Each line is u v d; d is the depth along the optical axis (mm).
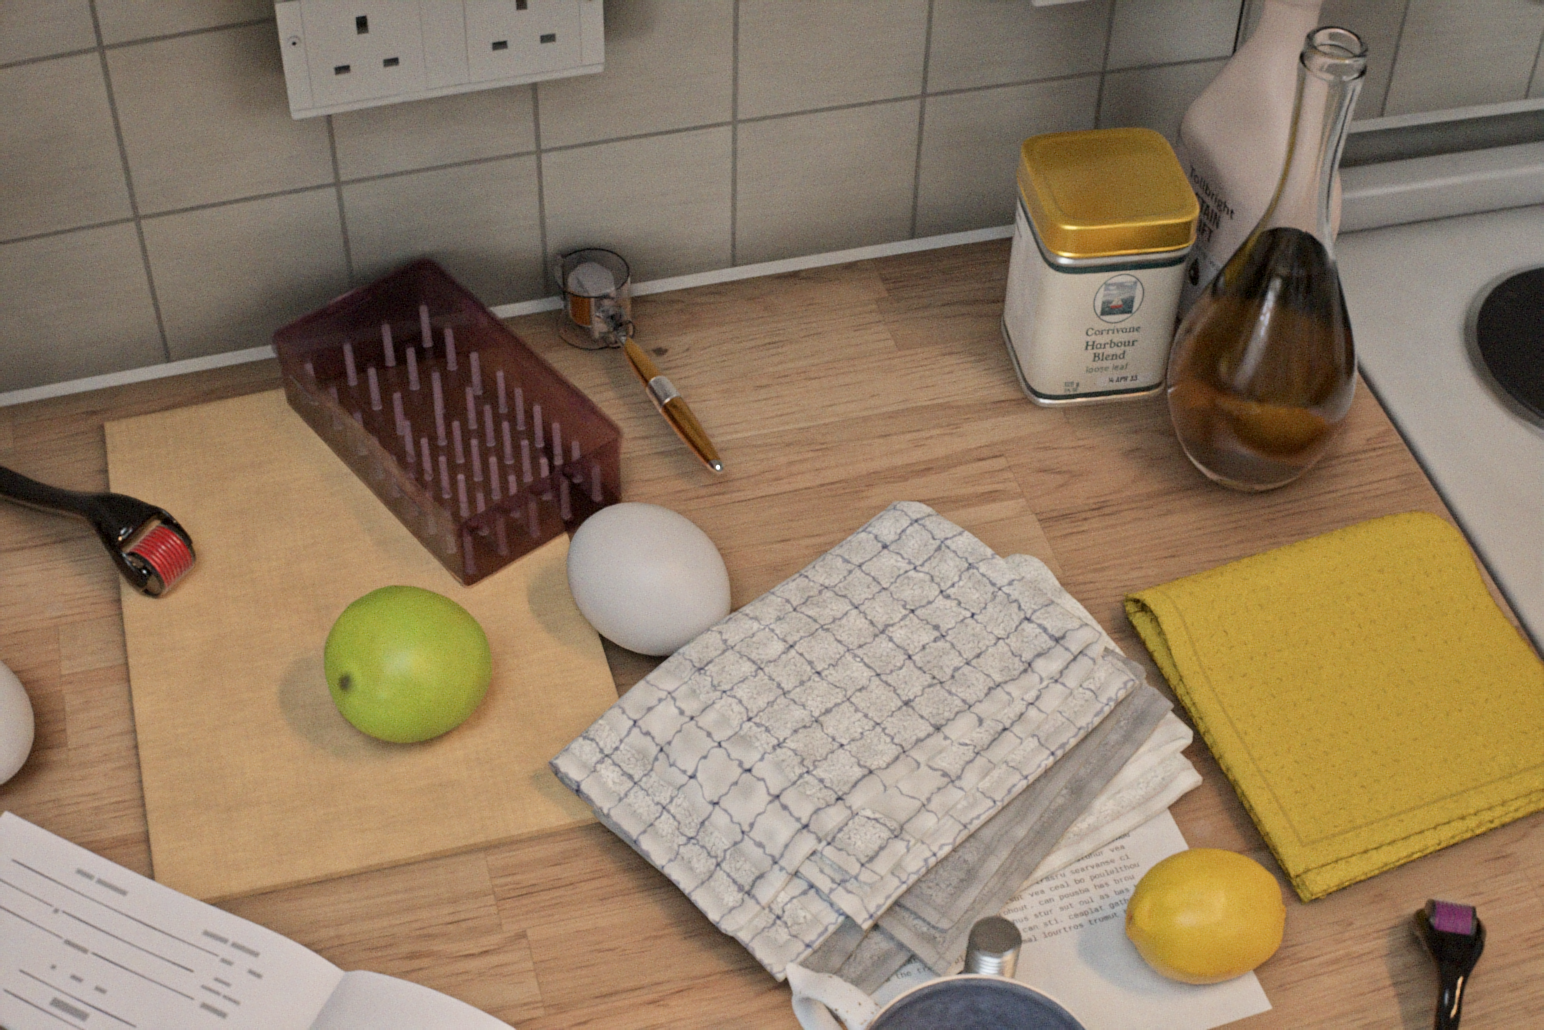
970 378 1083
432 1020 786
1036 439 1053
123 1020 803
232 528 997
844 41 1046
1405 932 854
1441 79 1168
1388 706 919
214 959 821
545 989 832
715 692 881
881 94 1076
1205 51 1110
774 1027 822
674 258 1118
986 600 911
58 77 939
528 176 1055
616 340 1072
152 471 1022
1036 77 1094
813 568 938
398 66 945
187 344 1070
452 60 950
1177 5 1083
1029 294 1045
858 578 925
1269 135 1002
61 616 962
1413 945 849
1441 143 1216
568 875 870
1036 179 1010
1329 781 891
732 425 1056
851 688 880
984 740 867
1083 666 892
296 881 861
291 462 1028
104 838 876
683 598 912
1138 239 995
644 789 869
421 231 1061
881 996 832
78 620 960
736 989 834
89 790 893
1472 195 1181
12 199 979
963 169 1126
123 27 931
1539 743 904
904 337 1104
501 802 890
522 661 944
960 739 866
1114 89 1113
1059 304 1022
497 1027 788
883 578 923
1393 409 1079
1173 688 937
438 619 878
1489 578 993
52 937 832
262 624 956
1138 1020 825
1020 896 866
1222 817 895
